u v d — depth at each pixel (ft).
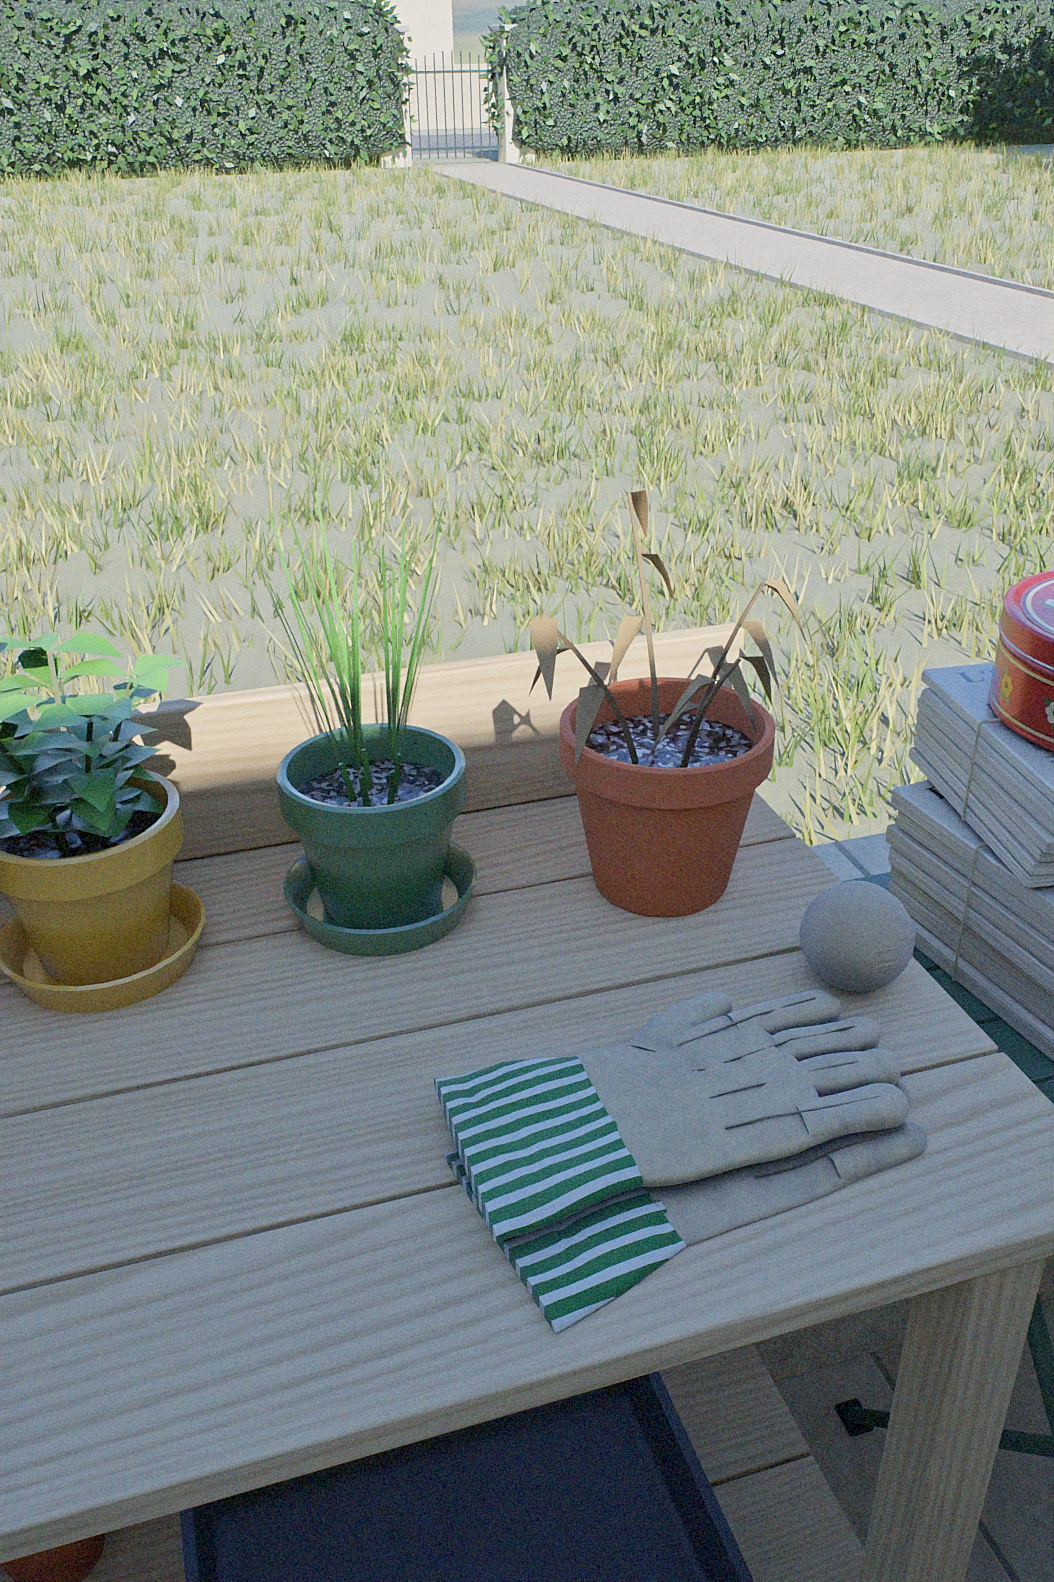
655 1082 2.298
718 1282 2.029
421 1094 2.404
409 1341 1.943
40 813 2.442
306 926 2.786
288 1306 2.000
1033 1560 4.422
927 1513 2.457
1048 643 2.915
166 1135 2.321
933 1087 2.401
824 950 2.554
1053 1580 4.364
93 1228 2.140
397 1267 2.062
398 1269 2.058
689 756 2.759
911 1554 2.526
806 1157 2.222
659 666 3.249
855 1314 4.969
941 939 3.402
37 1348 1.941
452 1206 2.169
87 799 2.373
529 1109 2.248
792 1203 2.154
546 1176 2.116
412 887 2.753
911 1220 2.131
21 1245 2.111
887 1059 2.356
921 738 3.489
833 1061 2.341
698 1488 3.322
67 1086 2.433
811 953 2.589
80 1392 1.876
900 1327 5.102
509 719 3.189
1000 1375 2.306
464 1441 3.635
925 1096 2.381
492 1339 1.944
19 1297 2.021
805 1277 2.035
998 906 3.152
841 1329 4.987
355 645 2.454
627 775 2.635
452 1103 2.265
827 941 2.549
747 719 2.899
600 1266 2.027
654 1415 3.572
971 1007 3.260
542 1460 3.583
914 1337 2.371
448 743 2.828
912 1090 2.395
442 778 2.866
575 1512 3.455
